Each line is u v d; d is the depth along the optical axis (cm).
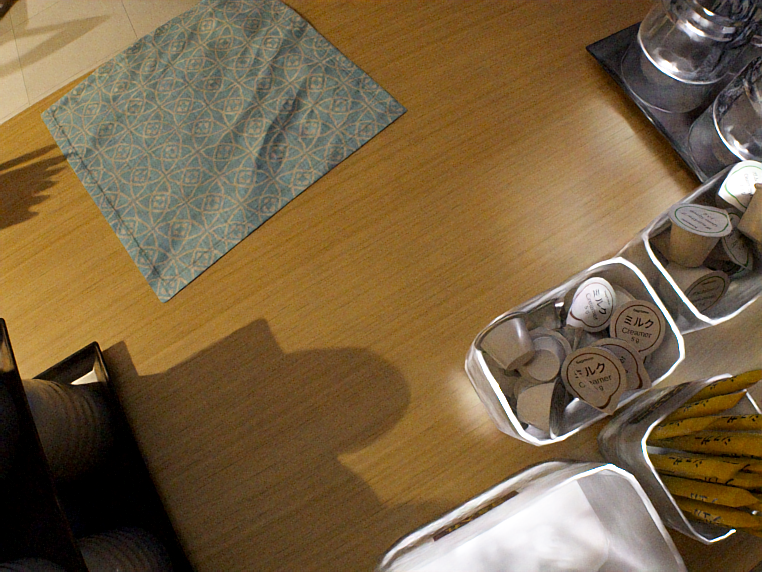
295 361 34.6
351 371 34.2
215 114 41.2
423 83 41.2
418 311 35.3
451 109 40.3
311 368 34.4
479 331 34.6
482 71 41.4
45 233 38.7
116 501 31.7
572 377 23.9
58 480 28.6
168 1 158.0
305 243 37.3
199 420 33.6
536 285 35.4
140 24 155.5
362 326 35.1
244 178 39.1
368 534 30.9
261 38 43.3
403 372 34.0
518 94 40.5
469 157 38.8
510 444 32.2
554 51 41.8
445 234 37.0
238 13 44.5
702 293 27.0
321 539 30.9
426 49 42.3
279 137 40.0
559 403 24.2
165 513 30.5
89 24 157.5
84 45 154.5
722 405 21.0
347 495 31.7
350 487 31.9
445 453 32.3
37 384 28.1
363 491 31.8
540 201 37.4
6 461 23.2
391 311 35.4
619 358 24.2
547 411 22.9
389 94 40.9
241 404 33.8
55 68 152.2
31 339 36.0
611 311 27.7
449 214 37.4
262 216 38.0
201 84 42.3
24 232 38.9
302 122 40.4
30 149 41.5
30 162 41.1
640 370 23.8
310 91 41.3
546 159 38.5
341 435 32.9
